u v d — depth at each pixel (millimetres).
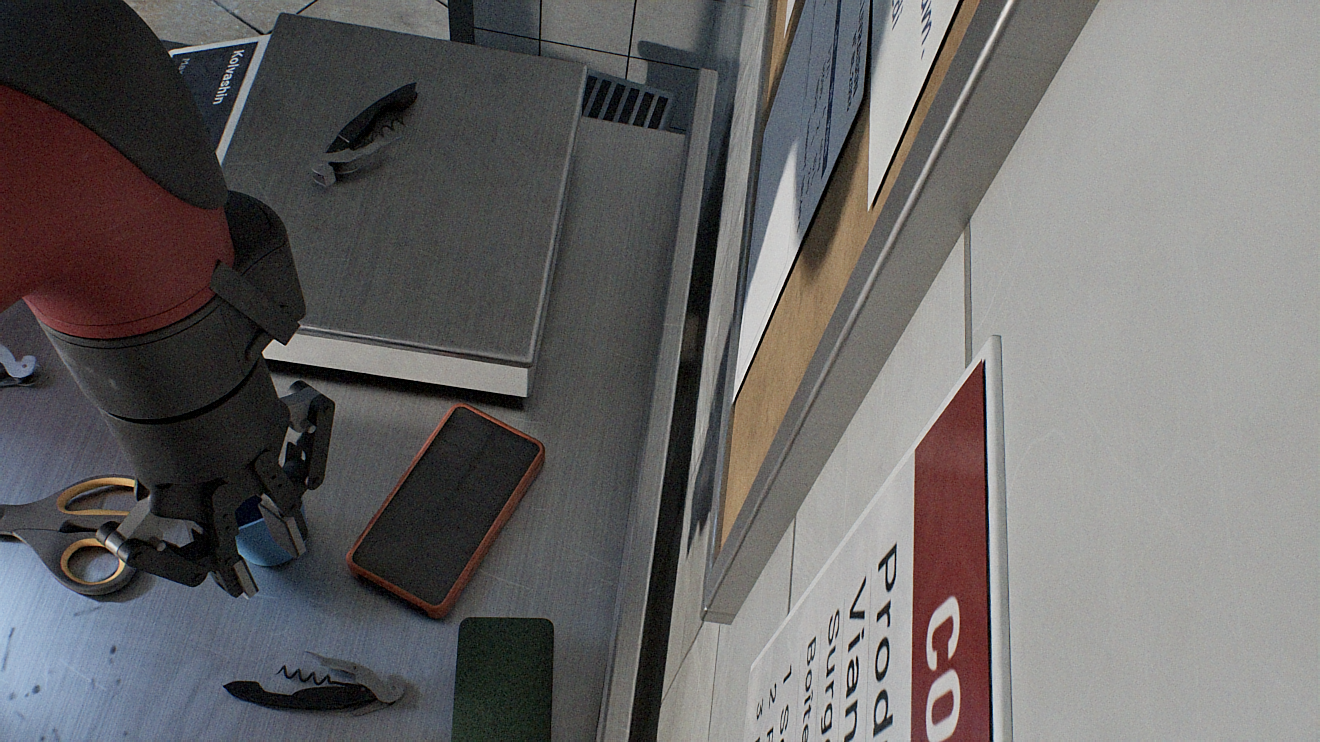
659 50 1844
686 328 1109
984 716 161
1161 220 138
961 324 212
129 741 728
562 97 921
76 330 441
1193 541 118
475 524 811
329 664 756
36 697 733
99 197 389
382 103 875
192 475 519
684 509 772
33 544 765
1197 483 119
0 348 829
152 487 531
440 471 826
